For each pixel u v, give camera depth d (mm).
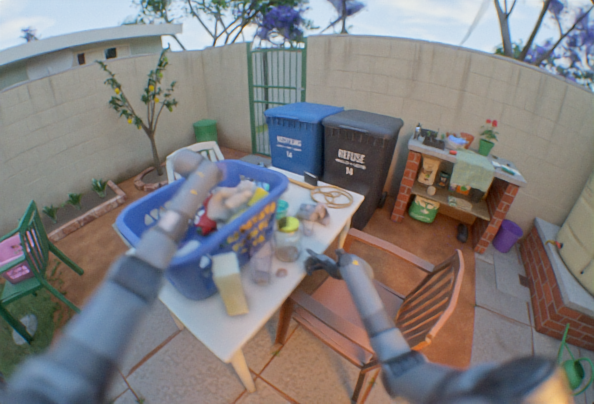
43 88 1653
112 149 2733
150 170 3203
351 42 2052
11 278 863
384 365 359
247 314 684
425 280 899
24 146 1676
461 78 1604
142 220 761
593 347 633
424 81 1835
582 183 1141
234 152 3845
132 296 279
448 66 1626
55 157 2068
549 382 77
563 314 820
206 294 713
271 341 1251
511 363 129
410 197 2496
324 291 1083
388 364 351
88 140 2390
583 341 704
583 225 866
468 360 999
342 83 2351
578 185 1179
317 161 2134
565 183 1278
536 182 1498
